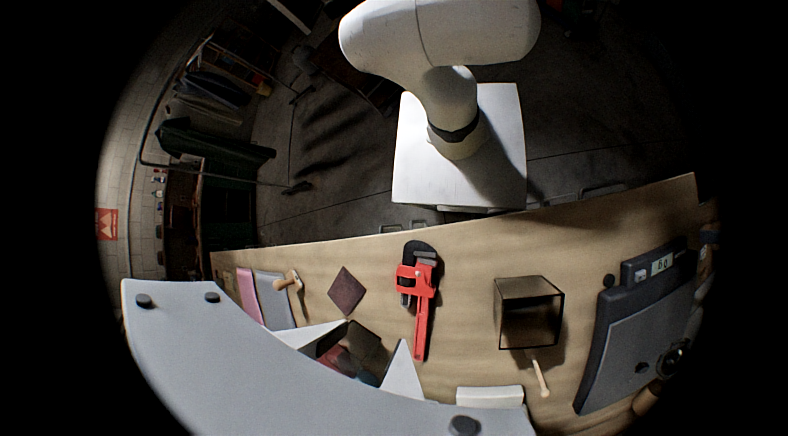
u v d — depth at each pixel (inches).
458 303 9.97
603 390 3.67
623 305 4.81
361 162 56.18
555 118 35.19
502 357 8.54
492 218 9.61
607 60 25.17
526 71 37.70
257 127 96.36
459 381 9.33
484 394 7.86
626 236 6.16
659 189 4.86
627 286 5.13
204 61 48.46
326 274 13.97
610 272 6.47
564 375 6.54
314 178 64.57
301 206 66.83
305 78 76.81
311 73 68.56
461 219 43.93
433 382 10.01
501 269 9.21
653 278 4.06
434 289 9.88
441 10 3.81
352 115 59.44
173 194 46.63
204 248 51.38
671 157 17.12
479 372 8.93
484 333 9.19
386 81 47.42
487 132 16.40
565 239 7.90
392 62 6.46
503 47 4.49
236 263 23.53
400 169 20.07
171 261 41.04
